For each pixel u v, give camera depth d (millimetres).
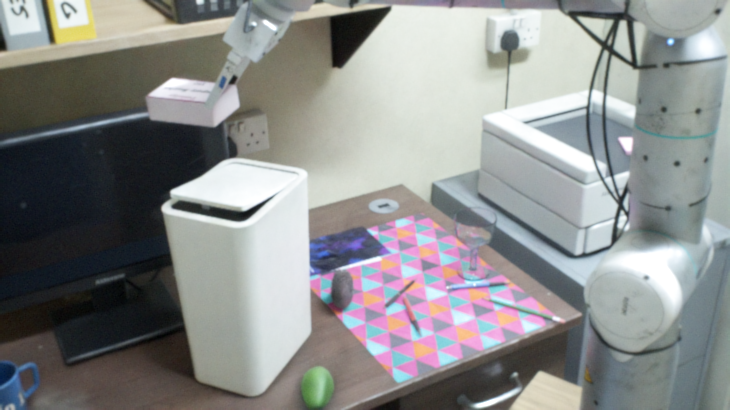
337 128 1993
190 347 1425
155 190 1543
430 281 1733
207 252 1298
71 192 1463
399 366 1485
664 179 1032
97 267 1547
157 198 1552
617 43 2264
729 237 1915
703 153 1015
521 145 1897
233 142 1792
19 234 1447
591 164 1744
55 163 1427
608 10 927
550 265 1830
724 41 1956
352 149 2040
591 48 2308
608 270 1036
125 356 1530
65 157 1432
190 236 1297
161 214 1569
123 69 1674
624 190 1148
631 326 1046
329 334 1576
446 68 2083
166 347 1551
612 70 2307
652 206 1058
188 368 1494
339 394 1422
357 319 1617
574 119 2061
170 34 1387
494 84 2184
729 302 2140
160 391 1439
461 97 2146
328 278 1753
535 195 1897
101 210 1505
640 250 1046
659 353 1071
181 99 1237
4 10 1253
